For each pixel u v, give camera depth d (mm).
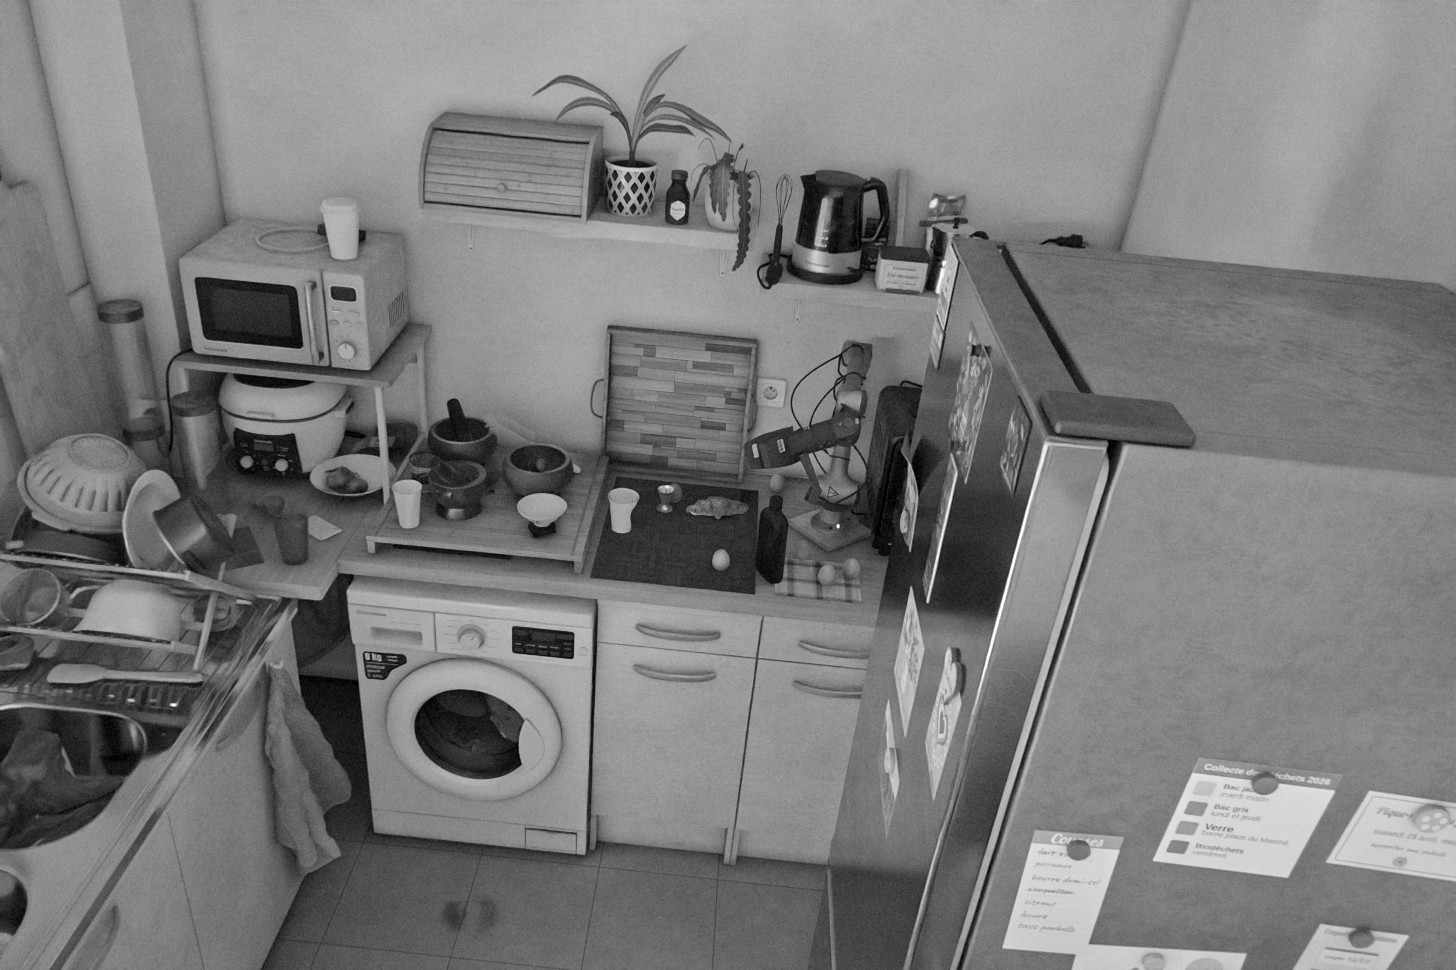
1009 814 1172
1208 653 1045
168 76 2499
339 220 2518
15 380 2289
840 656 2615
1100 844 1179
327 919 2812
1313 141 1840
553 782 2900
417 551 2643
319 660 3574
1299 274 1424
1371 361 1166
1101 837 1174
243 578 2496
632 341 2928
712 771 2870
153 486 2233
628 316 2905
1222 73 2227
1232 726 1087
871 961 1516
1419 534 966
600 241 2808
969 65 2539
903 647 1506
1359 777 1109
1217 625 1028
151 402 2745
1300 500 957
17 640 2263
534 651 2653
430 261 2865
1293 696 1064
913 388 2888
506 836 3016
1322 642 1030
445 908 2868
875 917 1519
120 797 1950
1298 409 1038
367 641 2677
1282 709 1072
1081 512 978
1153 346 1153
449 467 2604
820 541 2796
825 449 2814
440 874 2960
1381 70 1660
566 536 2655
